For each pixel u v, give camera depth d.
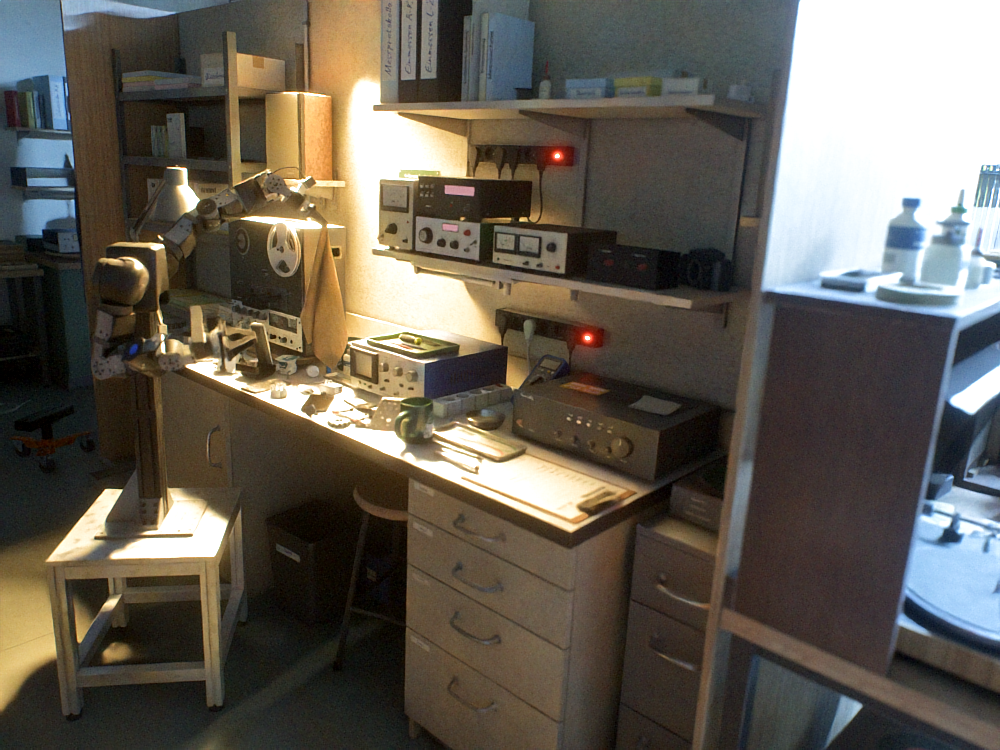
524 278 1.984
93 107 3.414
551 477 1.759
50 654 2.330
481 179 2.057
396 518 2.118
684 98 1.611
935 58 1.549
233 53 2.787
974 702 1.093
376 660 2.376
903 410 1.064
